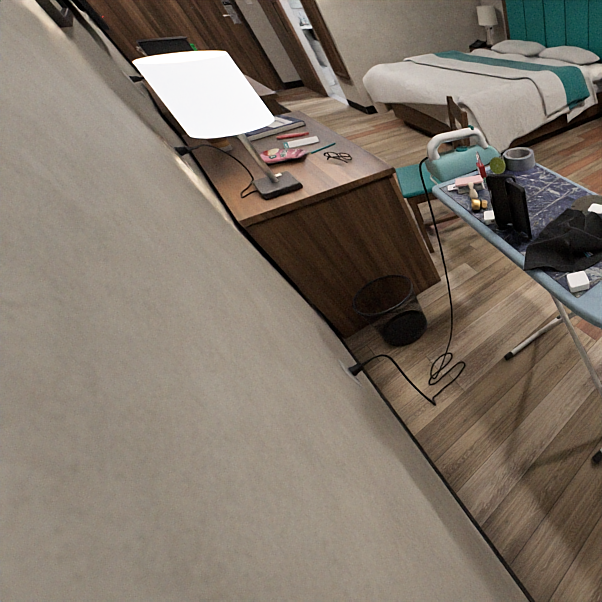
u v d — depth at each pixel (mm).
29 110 334
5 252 177
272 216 1179
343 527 285
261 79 5014
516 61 3677
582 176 2970
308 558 215
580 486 1160
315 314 1369
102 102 676
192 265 434
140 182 500
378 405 1052
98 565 114
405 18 4152
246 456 236
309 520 247
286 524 220
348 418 581
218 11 4426
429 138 3666
